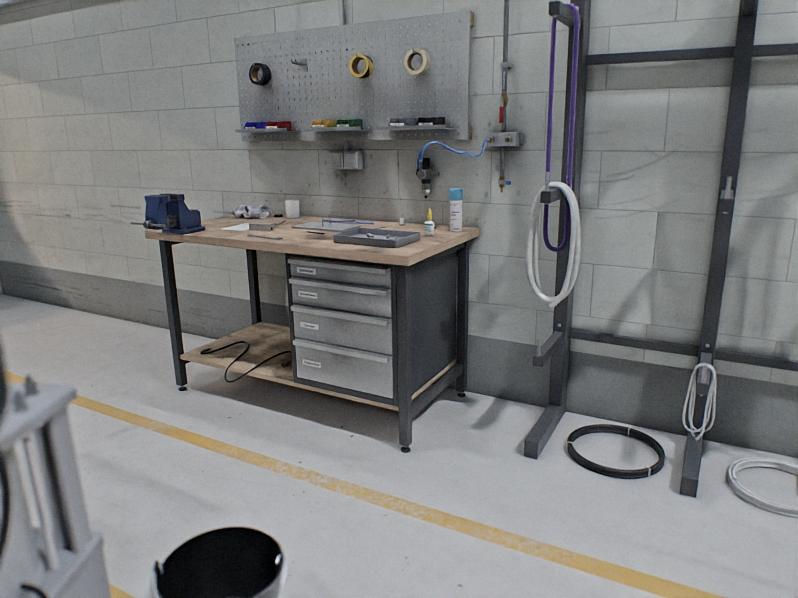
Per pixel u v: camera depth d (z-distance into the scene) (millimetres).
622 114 2462
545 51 2549
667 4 2288
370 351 2520
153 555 1937
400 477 2369
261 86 3317
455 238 2636
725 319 2456
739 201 2330
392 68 2851
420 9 2771
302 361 2712
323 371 2667
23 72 4333
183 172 3770
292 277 2624
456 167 2873
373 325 2473
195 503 2214
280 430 2758
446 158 2887
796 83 2149
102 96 3973
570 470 2397
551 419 2656
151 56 3669
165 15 3536
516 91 2649
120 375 3411
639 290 2597
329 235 2732
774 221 2288
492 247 2882
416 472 2402
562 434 2683
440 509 2163
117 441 2670
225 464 2477
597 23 2424
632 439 2627
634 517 2096
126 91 3850
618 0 2367
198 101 3569
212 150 3607
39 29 4132
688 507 2143
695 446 2405
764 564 1848
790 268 2299
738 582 1777
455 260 2881
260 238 2682
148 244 4098
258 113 3302
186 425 2814
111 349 3829
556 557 1905
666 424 2676
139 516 2139
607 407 2792
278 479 2365
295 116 3187
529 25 2555
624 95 2441
